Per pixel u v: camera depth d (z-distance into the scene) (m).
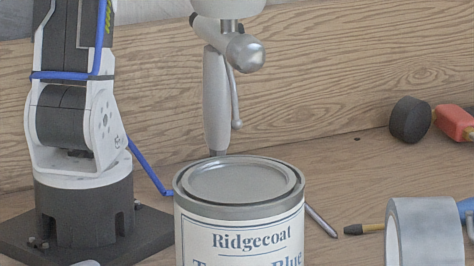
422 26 1.487
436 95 1.527
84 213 1.183
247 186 1.061
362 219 1.280
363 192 1.340
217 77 1.259
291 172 1.076
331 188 1.351
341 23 1.443
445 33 1.503
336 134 1.490
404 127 1.436
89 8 1.139
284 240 1.041
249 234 1.024
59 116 1.150
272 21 1.407
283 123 1.456
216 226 1.024
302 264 1.078
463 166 1.399
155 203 1.322
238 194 1.046
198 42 1.380
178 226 1.057
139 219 1.252
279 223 1.032
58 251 1.190
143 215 1.260
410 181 1.364
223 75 1.260
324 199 1.325
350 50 1.459
